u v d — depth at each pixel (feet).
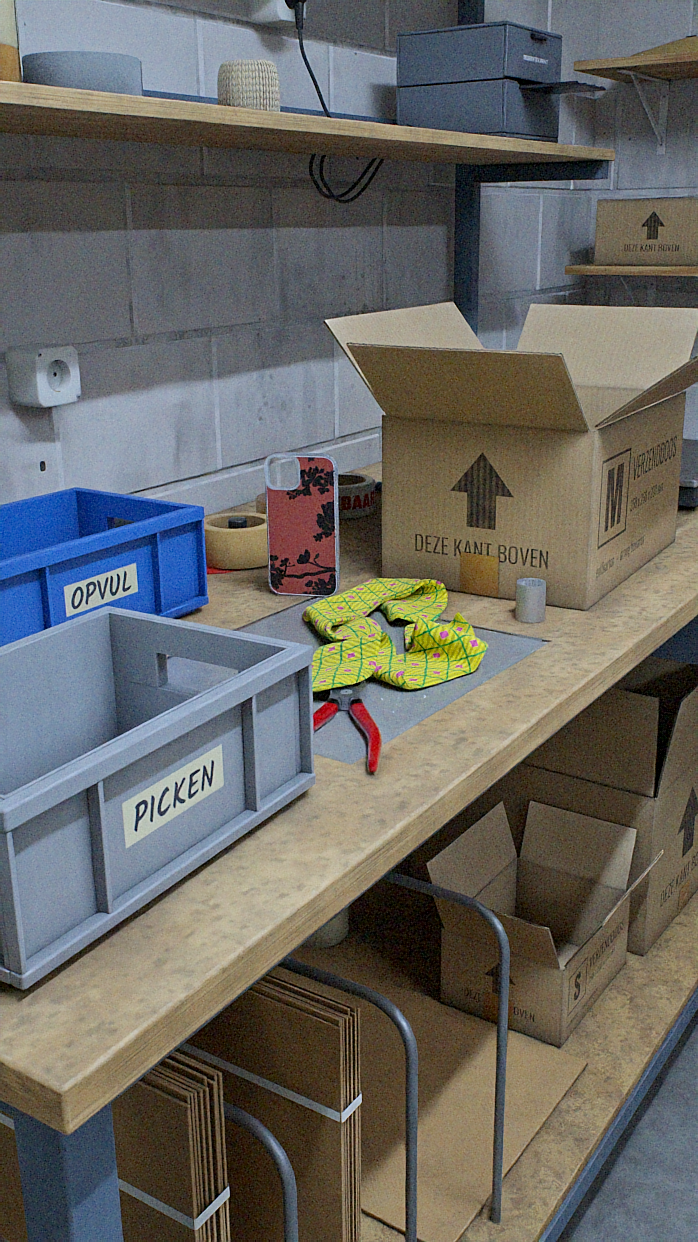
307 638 4.119
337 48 6.219
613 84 8.878
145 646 3.104
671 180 8.835
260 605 4.482
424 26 6.868
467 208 7.312
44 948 2.269
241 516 5.133
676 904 6.666
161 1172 3.018
